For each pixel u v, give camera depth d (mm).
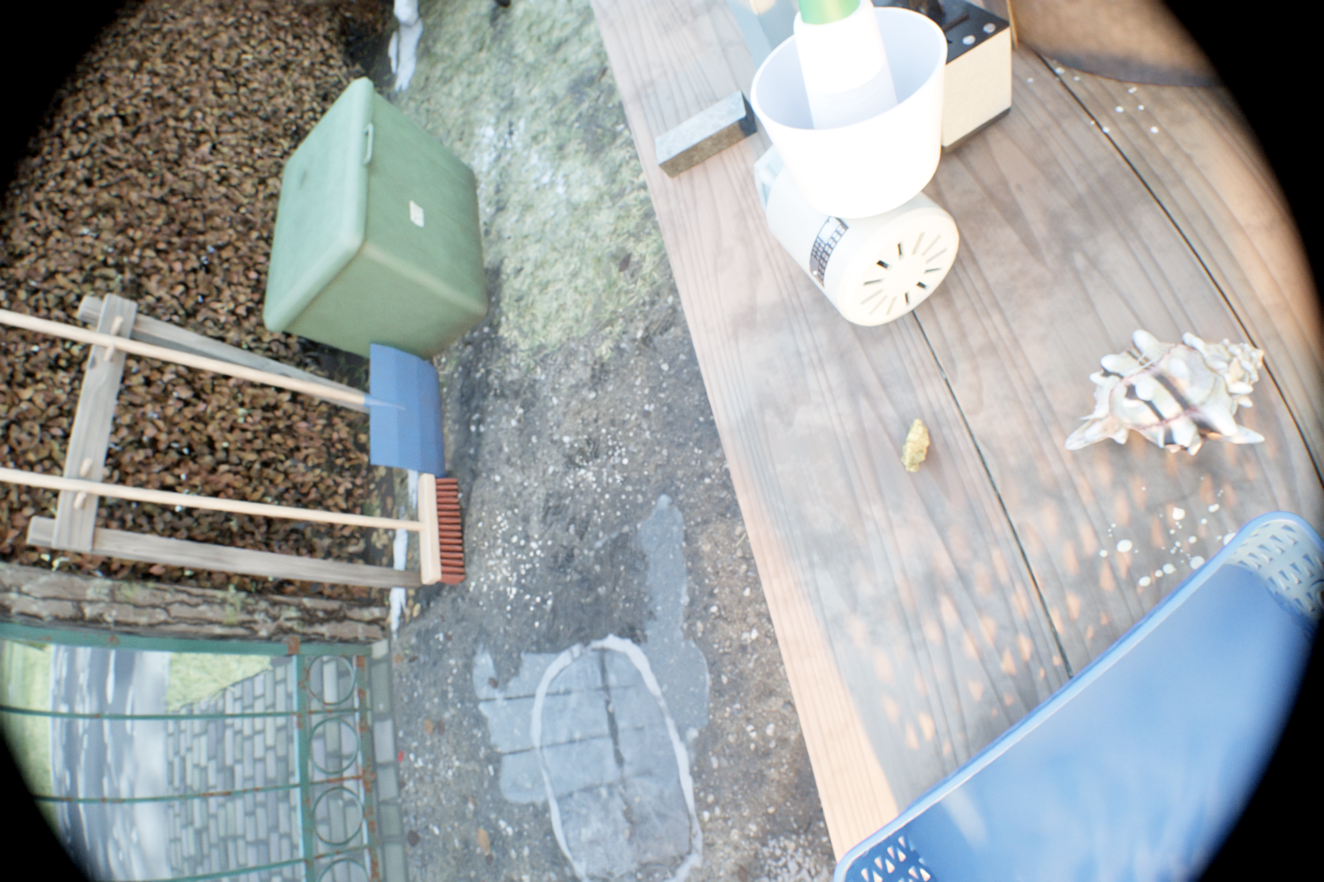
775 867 1101
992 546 372
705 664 1291
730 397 512
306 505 2196
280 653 1677
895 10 296
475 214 2222
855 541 423
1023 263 397
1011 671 348
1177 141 347
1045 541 354
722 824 1183
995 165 422
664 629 1370
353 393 1814
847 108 296
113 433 1627
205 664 2730
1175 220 343
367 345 2046
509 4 2565
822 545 437
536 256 1976
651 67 679
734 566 1305
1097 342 359
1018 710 341
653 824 1270
